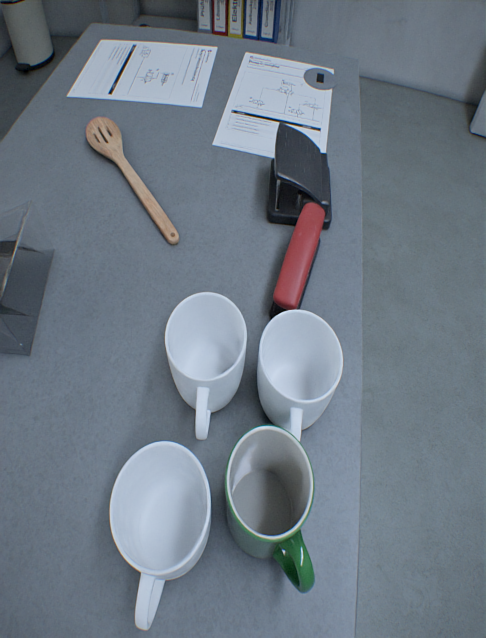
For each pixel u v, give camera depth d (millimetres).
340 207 614
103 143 664
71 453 421
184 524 385
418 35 1996
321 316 515
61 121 711
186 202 611
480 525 1078
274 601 360
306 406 371
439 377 1308
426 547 1052
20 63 2175
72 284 530
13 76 2187
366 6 1967
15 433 429
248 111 731
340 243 578
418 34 1992
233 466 347
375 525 1082
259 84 779
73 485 405
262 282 540
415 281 1504
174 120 714
